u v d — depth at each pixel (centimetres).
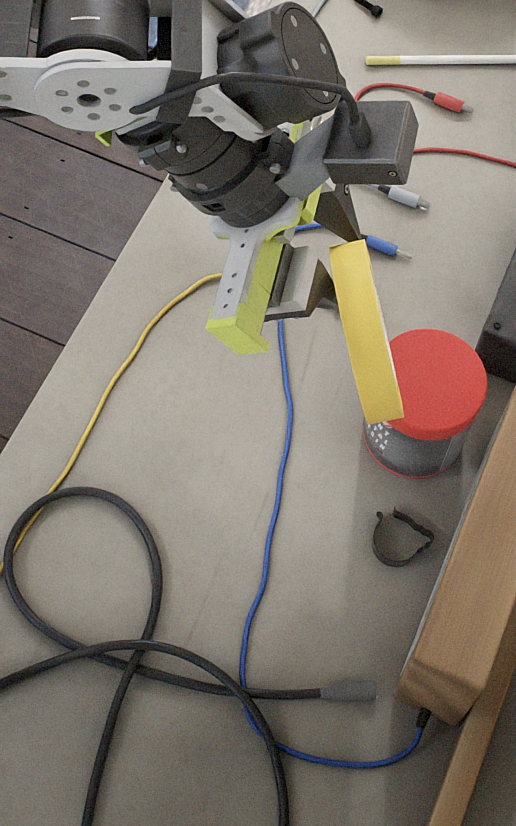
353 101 69.1
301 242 107.0
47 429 97.4
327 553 93.5
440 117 114.4
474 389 90.4
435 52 118.2
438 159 112.0
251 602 91.4
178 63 65.7
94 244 193.0
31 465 95.9
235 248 77.6
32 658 88.7
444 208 109.4
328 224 85.8
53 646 89.2
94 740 86.1
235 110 68.6
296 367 101.1
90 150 201.8
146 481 95.7
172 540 93.4
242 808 84.4
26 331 185.0
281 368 101.0
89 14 67.1
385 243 106.3
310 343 102.2
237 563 92.8
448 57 117.0
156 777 85.1
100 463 96.2
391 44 118.5
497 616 80.8
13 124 203.6
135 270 104.9
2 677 88.0
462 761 83.7
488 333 96.5
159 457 96.7
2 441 176.2
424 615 87.2
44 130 203.3
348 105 69.2
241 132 71.0
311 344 102.2
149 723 86.9
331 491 95.9
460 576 82.0
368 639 90.4
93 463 96.2
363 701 88.3
